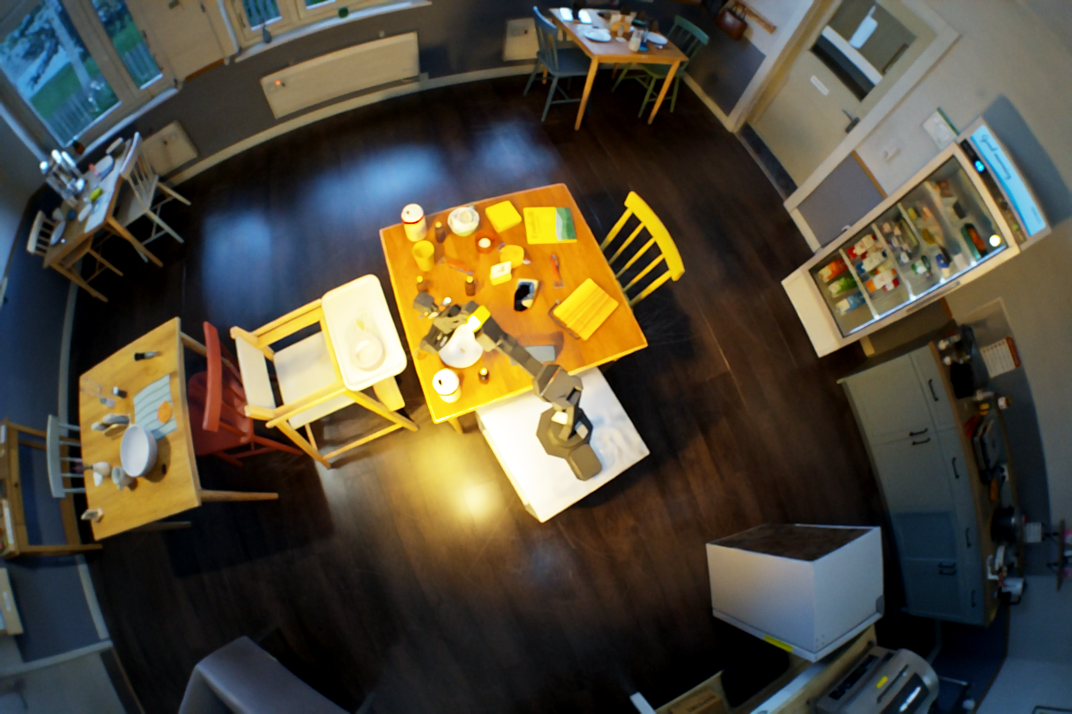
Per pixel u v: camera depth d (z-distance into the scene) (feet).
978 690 3.502
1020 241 2.689
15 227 2.652
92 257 5.748
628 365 7.182
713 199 8.867
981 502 4.353
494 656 5.374
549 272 4.719
